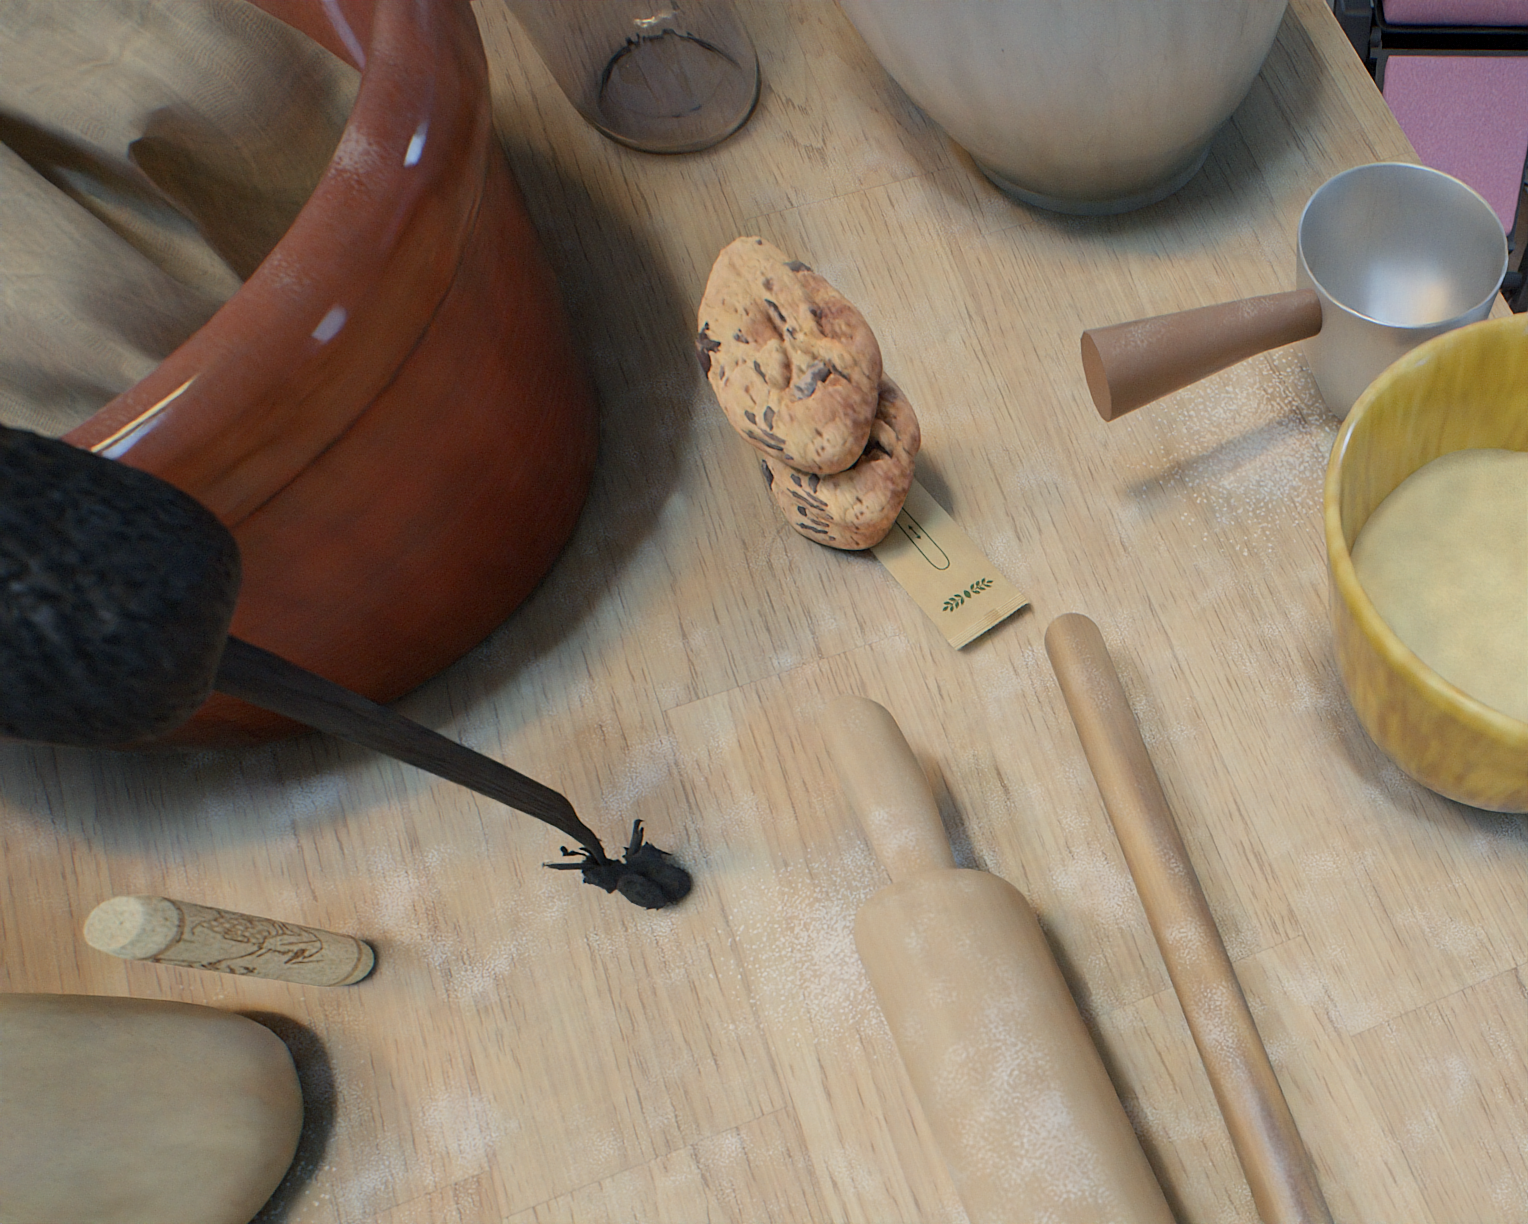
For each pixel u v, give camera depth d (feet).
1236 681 0.764
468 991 0.669
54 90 0.498
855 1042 0.676
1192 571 0.787
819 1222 0.644
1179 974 0.629
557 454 0.701
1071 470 0.804
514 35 0.888
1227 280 0.864
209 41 0.543
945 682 0.749
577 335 0.746
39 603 0.306
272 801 0.695
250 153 0.572
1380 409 0.553
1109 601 0.775
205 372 0.444
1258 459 0.818
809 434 0.616
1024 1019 0.515
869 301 0.836
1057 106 0.714
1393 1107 0.686
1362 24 2.692
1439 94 2.832
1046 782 0.733
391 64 0.492
